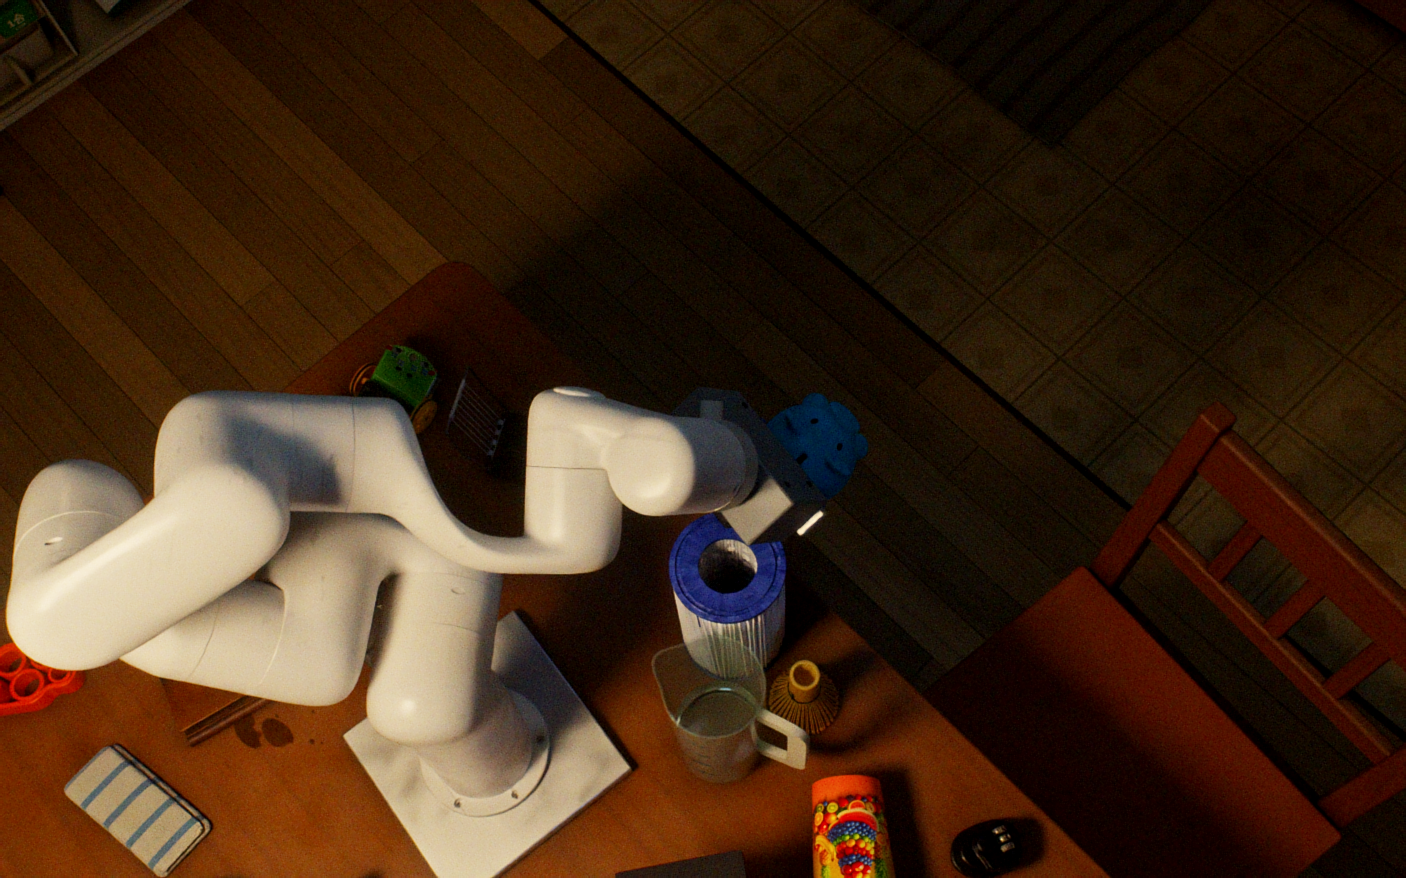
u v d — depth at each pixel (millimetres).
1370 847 2133
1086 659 1817
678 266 2561
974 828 1463
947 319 2496
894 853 1474
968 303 2507
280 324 2548
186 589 1028
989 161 2617
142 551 1006
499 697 1332
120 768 1521
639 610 1585
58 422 2491
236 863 1500
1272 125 2619
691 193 2619
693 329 2510
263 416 1075
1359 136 2601
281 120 2717
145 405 2497
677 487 1119
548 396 1171
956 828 1481
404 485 1105
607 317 2527
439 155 2674
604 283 2554
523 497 1643
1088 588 1853
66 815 1528
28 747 1557
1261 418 2400
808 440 1374
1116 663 1814
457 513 1639
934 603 2299
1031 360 2459
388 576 1281
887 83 2693
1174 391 2425
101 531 1054
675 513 1150
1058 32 2712
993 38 2712
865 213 2587
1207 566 1688
